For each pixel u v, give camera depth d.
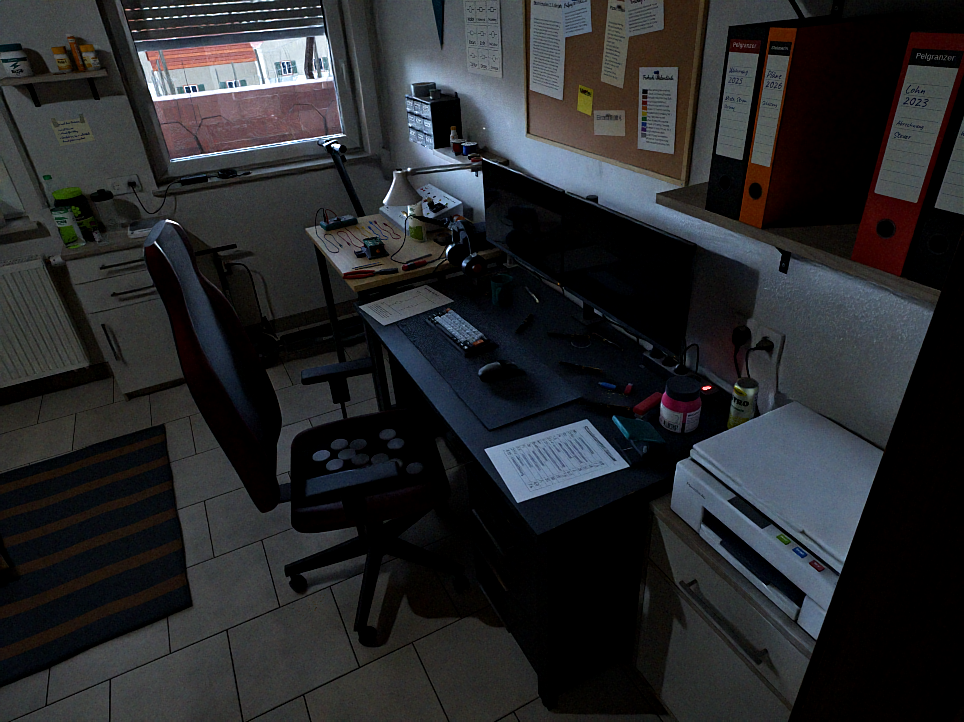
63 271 3.142
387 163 3.656
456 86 2.700
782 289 1.472
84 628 2.049
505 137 2.444
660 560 1.482
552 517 1.372
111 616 2.083
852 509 1.153
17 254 3.021
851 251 1.005
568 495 1.428
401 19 3.026
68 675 1.921
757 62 1.026
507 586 1.691
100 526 2.456
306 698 1.816
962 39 0.765
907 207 0.879
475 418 1.701
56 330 3.135
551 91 2.064
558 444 1.585
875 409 1.343
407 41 3.037
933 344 0.556
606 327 2.099
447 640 1.952
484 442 1.610
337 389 2.130
